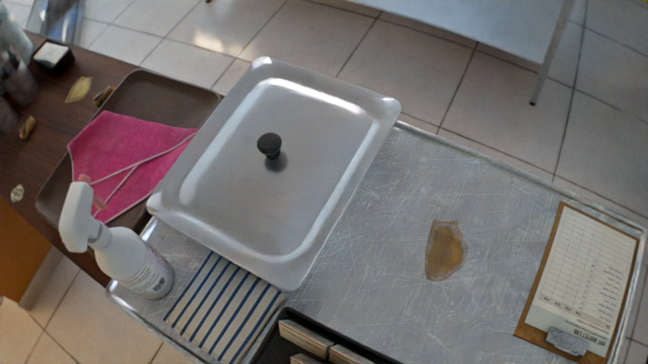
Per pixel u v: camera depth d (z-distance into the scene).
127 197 0.858
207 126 0.680
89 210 0.490
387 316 0.610
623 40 1.945
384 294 0.626
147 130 0.922
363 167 0.611
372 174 0.721
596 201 1.552
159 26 2.381
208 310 0.636
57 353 1.525
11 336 1.576
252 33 2.223
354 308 0.622
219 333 0.618
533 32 1.713
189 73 2.143
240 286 0.648
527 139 1.727
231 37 2.231
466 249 0.641
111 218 0.840
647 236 0.588
